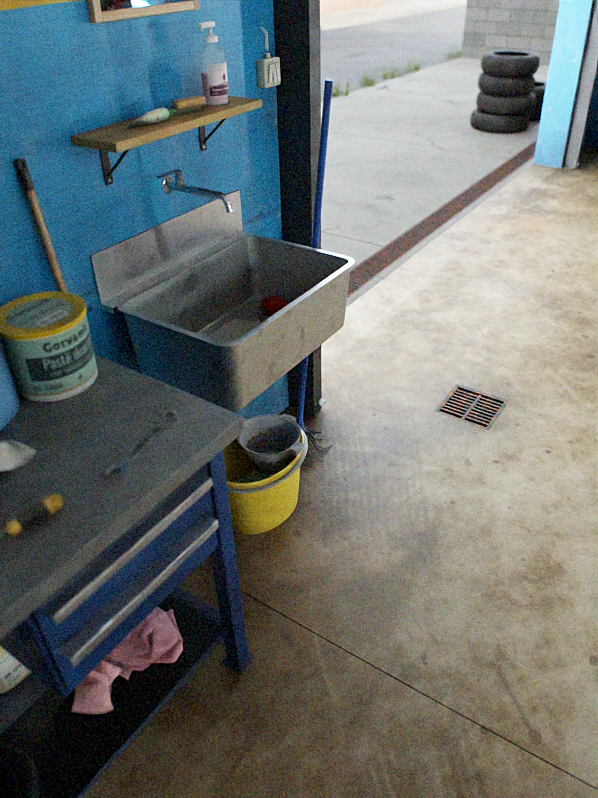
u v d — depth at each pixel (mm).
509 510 2290
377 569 2091
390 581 2051
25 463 1214
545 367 3037
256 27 1902
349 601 1992
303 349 1876
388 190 5196
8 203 1426
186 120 1594
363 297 3657
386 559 2124
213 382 1669
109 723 1498
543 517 2258
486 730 1649
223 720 1689
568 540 2169
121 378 1445
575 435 2622
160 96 1688
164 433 1281
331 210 4835
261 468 2217
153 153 1733
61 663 1145
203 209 1964
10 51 1312
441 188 5219
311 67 1975
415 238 4361
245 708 1716
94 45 1473
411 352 3168
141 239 1791
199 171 1904
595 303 3553
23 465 1210
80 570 1051
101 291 1731
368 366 3073
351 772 1573
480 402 2832
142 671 1608
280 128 2141
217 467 1376
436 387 2921
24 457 1226
